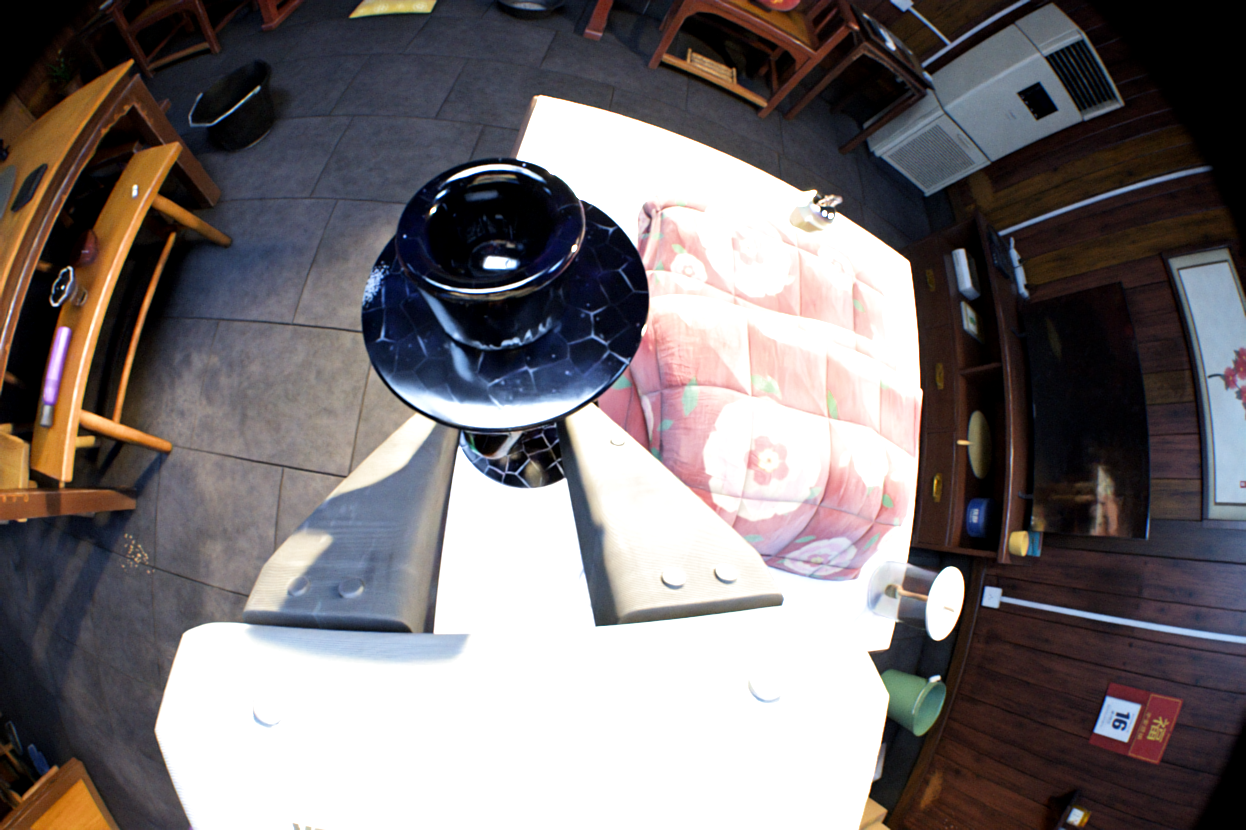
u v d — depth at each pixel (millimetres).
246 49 827
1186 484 412
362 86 1031
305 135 993
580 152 493
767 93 1480
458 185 69
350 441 1094
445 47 1100
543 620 487
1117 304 599
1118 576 730
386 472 99
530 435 203
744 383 415
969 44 678
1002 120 857
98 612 810
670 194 452
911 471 500
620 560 81
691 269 444
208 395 967
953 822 1108
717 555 84
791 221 564
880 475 460
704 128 1376
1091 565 878
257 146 942
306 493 1062
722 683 54
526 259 90
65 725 656
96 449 823
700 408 395
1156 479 579
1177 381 430
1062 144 673
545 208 72
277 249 1008
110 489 754
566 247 68
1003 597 1302
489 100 1160
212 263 942
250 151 936
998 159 1146
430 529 89
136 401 880
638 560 81
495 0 1135
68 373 468
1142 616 564
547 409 93
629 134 511
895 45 843
